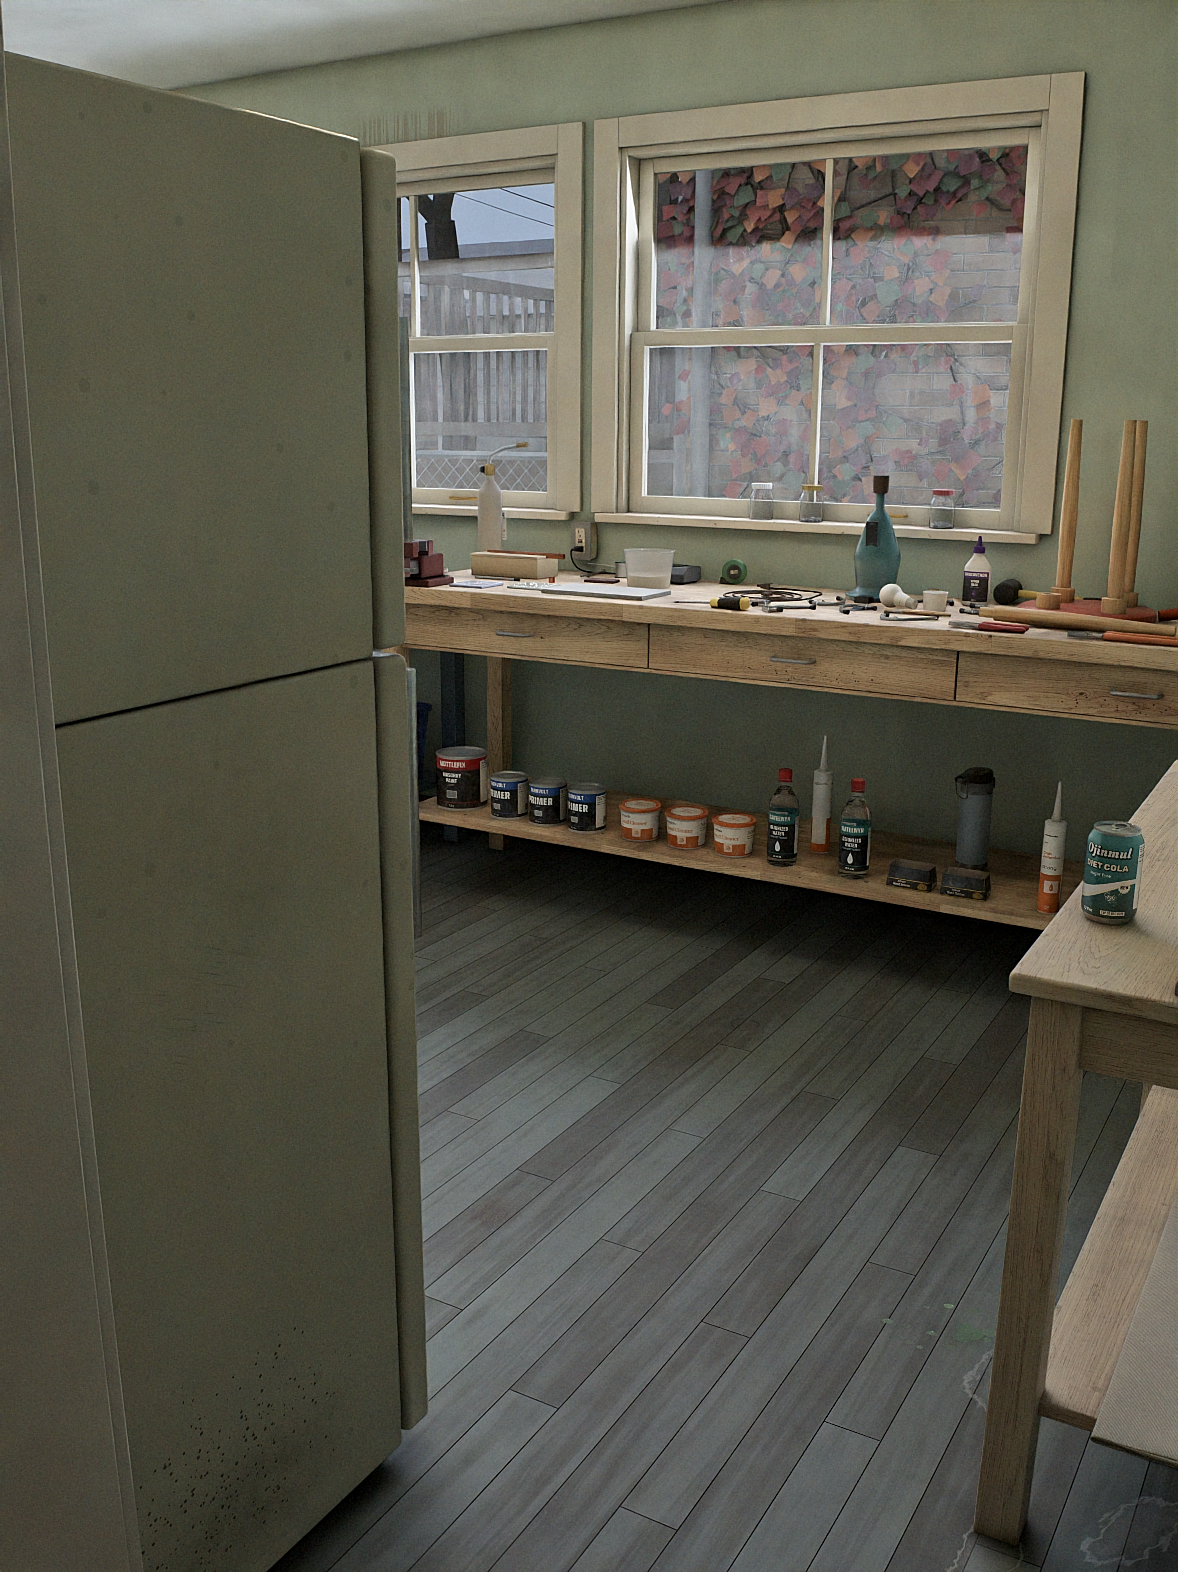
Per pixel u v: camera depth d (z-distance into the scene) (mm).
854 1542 1718
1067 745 3691
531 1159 2639
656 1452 1876
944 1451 1876
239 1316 1516
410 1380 1832
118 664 1252
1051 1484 1813
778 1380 2022
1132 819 2133
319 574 1468
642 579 3792
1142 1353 1749
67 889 886
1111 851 1650
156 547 1272
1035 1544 1712
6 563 808
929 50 3474
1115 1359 1754
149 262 1217
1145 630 3041
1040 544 3612
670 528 4135
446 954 3656
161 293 1234
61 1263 915
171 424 1266
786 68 3664
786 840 3549
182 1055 1389
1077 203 3384
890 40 3516
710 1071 3005
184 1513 1477
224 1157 1462
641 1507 1777
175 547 1291
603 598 3601
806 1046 3129
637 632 3547
